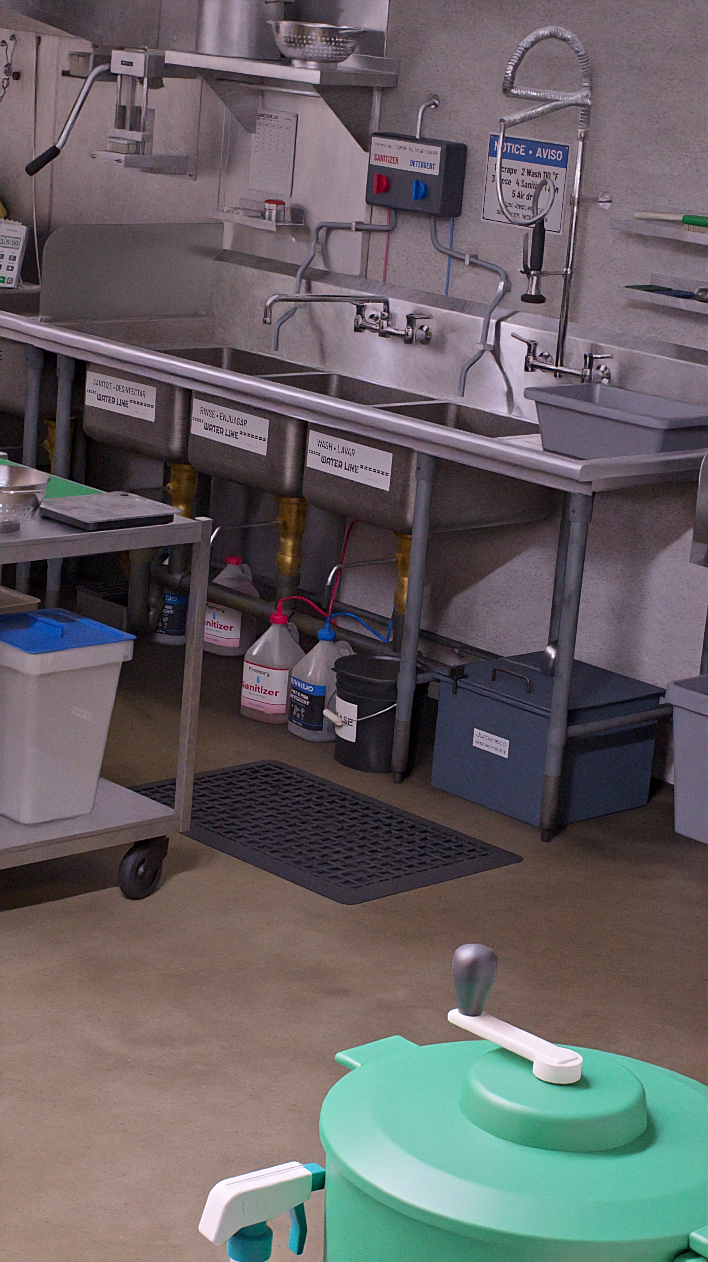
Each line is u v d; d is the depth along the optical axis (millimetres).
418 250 7503
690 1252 1849
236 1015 5281
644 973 5691
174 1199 4491
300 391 6846
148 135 7987
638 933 5925
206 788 6653
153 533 5588
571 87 7028
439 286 7459
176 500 7711
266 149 7907
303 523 7385
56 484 5908
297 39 7375
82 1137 4691
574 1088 1957
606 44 6926
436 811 6649
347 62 7605
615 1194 1867
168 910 5817
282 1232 4409
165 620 7954
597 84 6963
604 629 7155
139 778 6705
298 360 7832
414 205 7361
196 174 8153
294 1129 4796
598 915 6016
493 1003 5455
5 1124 4716
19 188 8803
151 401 7416
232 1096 4910
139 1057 5045
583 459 6668
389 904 5971
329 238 7760
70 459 8625
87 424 7638
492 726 6657
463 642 7545
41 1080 4908
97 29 8045
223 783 6692
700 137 6737
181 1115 4813
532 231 7184
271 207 7800
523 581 7351
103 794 5948
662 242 6864
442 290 7452
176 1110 4832
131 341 7880
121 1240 4335
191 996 5356
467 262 7321
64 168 8619
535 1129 1915
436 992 5487
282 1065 5065
